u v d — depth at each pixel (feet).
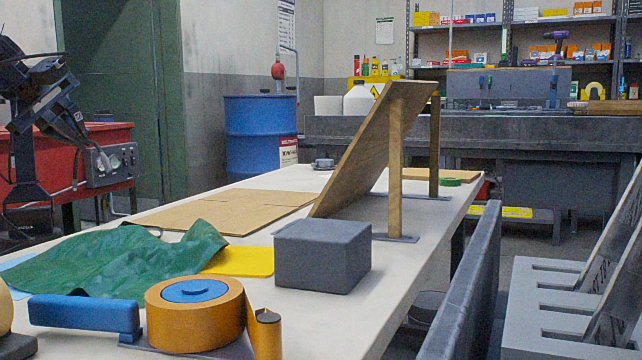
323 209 3.539
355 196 4.292
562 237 12.663
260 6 16.648
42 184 7.386
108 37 13.524
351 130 6.637
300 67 19.651
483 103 13.261
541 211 12.809
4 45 2.983
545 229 13.396
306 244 2.426
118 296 2.379
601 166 5.944
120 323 1.942
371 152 3.754
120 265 2.549
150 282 2.520
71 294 2.398
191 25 13.434
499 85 13.193
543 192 6.208
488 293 1.169
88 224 14.515
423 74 20.388
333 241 2.381
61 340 2.003
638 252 0.789
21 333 2.065
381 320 2.140
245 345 1.916
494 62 19.399
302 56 19.765
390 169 3.214
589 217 14.566
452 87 13.609
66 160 7.743
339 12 21.186
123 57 13.437
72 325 1.986
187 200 4.556
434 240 3.259
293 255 2.460
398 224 3.251
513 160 6.271
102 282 2.414
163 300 1.906
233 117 13.419
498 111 11.806
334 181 3.311
